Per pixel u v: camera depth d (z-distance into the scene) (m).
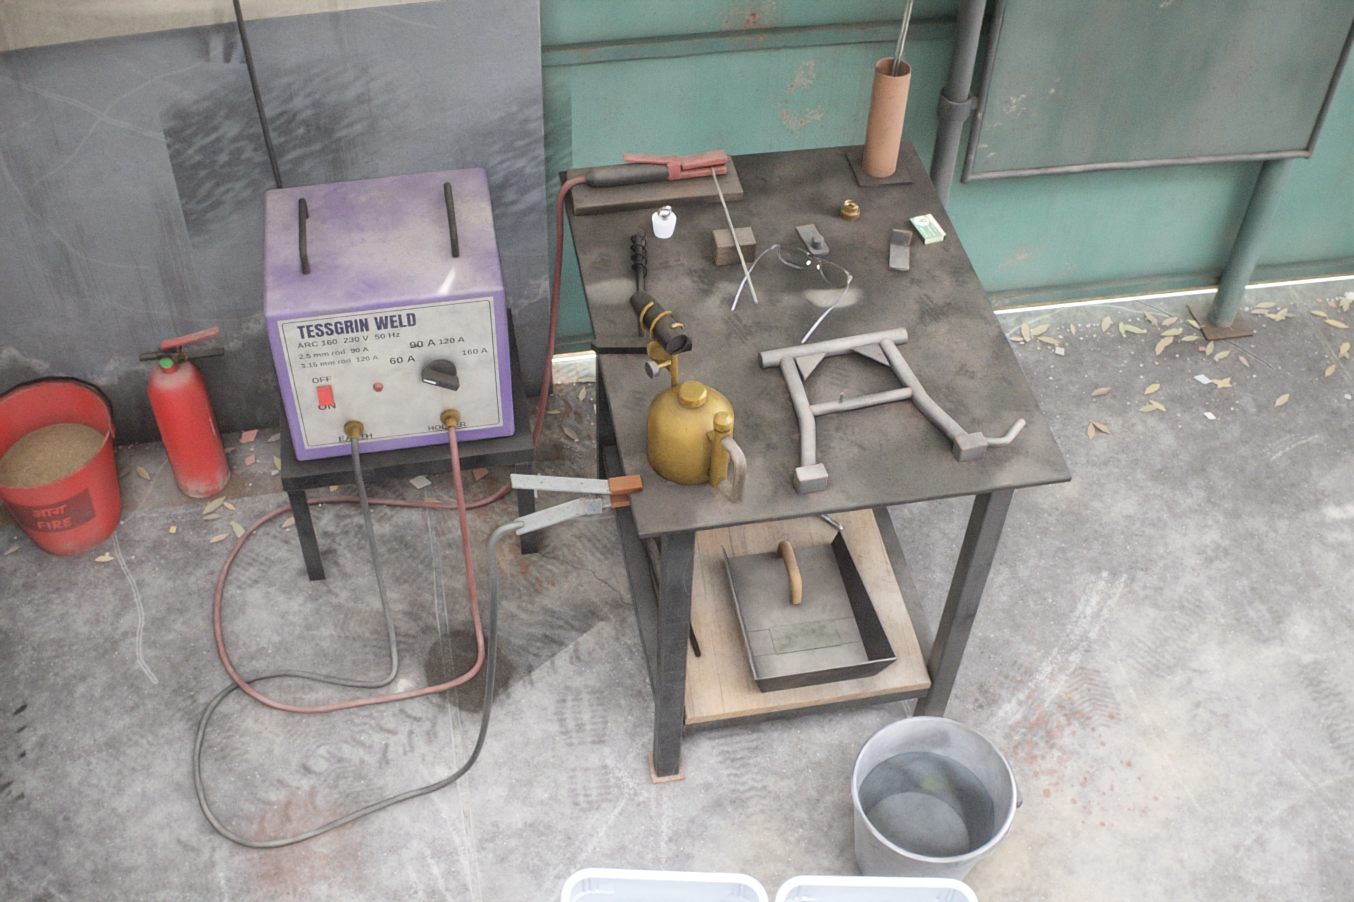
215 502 2.894
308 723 2.575
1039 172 2.767
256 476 2.946
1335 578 2.841
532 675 2.657
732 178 2.396
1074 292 3.219
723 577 2.588
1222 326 3.302
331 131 2.532
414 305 2.344
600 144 2.728
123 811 2.444
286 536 2.848
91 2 2.255
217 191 2.577
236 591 2.758
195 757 2.507
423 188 2.515
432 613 2.740
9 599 2.725
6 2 2.221
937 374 2.139
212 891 2.355
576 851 2.430
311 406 2.465
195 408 2.731
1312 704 2.645
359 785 2.498
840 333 2.189
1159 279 3.249
